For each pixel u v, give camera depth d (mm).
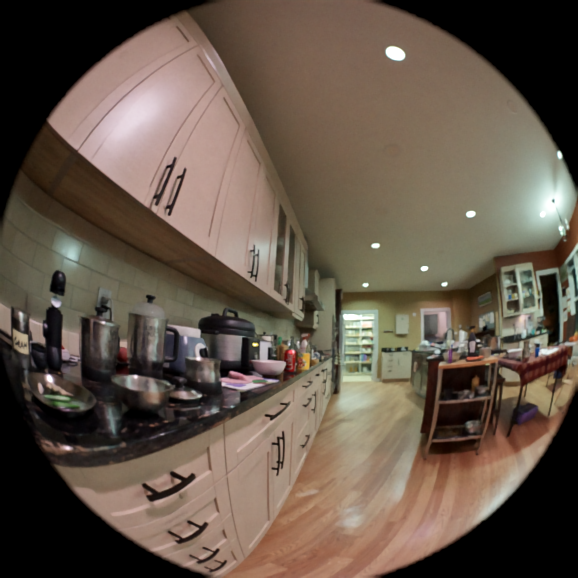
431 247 3526
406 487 925
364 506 816
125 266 778
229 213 1063
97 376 342
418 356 3934
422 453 1402
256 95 1209
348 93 1150
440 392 1653
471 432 1123
